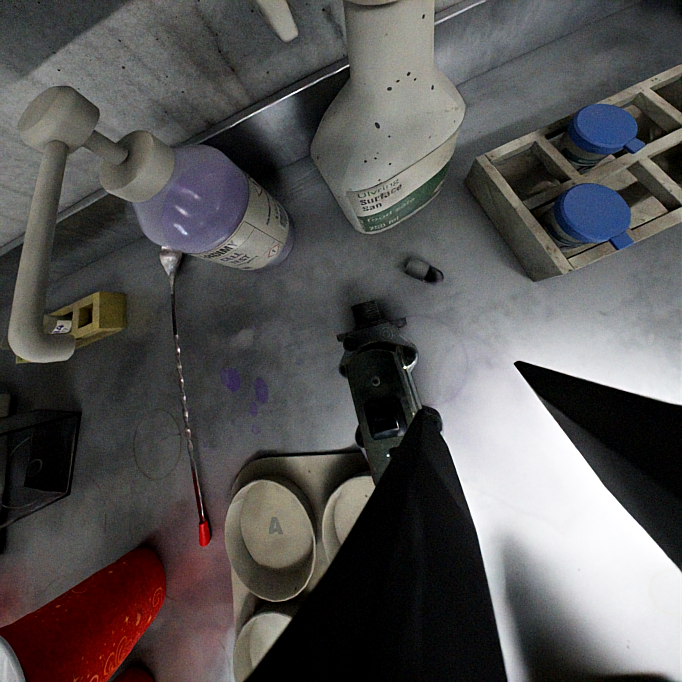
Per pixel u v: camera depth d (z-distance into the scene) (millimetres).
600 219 142
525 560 140
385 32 95
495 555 145
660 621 111
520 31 243
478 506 157
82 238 296
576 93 240
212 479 208
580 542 135
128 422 248
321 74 223
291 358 228
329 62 226
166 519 205
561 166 181
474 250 218
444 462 50
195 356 255
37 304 73
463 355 193
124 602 157
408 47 101
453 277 215
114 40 160
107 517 218
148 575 179
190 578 184
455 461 170
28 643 115
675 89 191
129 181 131
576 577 130
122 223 298
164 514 207
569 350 174
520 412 170
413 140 138
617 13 258
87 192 259
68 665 117
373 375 145
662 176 158
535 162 225
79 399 274
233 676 152
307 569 159
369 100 128
